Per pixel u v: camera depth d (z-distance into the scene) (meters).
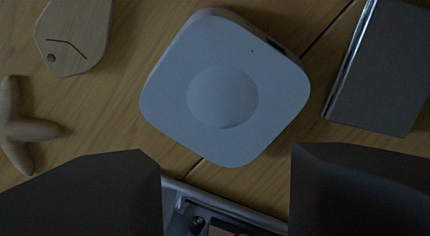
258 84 0.274
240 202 0.351
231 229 0.337
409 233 0.052
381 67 0.270
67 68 0.307
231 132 0.293
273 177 0.335
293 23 0.278
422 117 0.292
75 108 0.334
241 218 0.339
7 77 0.326
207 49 0.269
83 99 0.330
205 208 0.339
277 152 0.324
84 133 0.344
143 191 0.062
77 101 0.331
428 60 0.262
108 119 0.334
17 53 0.321
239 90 0.276
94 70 0.317
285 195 0.341
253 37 0.261
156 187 0.071
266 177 0.336
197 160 0.338
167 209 0.348
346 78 0.277
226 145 0.298
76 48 0.299
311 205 0.077
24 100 0.339
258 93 0.277
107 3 0.281
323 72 0.290
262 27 0.283
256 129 0.289
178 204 0.334
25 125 0.338
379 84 0.275
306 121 0.308
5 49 0.321
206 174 0.343
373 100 0.281
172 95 0.287
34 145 0.358
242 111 0.283
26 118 0.343
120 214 0.050
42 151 0.359
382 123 0.287
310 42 0.282
